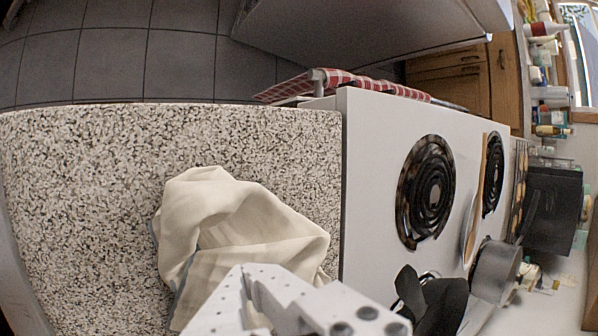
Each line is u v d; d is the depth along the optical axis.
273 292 0.091
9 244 0.099
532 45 0.938
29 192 0.122
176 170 0.191
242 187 0.192
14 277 0.098
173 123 0.186
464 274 0.554
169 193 0.163
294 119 0.247
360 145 0.298
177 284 0.183
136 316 0.174
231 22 1.053
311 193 0.265
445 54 1.325
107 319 0.159
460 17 0.589
